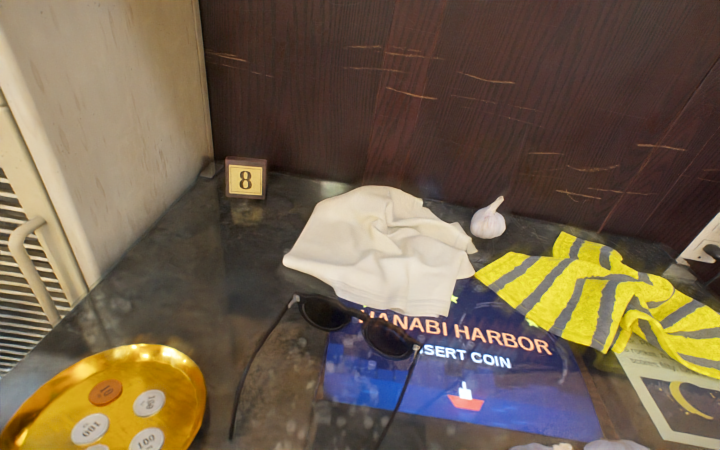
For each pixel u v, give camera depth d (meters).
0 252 0.409
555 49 0.539
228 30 0.554
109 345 0.356
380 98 0.594
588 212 0.694
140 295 0.408
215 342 0.378
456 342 0.476
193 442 0.302
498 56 0.549
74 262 0.411
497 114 0.599
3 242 0.400
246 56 0.573
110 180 0.412
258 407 0.333
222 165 0.644
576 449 0.354
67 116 0.342
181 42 0.502
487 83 0.572
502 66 0.557
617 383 0.425
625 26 0.517
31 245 0.401
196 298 0.417
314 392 0.355
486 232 0.577
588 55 0.541
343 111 0.614
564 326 0.462
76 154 0.359
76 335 0.359
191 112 0.561
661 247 0.685
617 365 0.447
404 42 0.544
